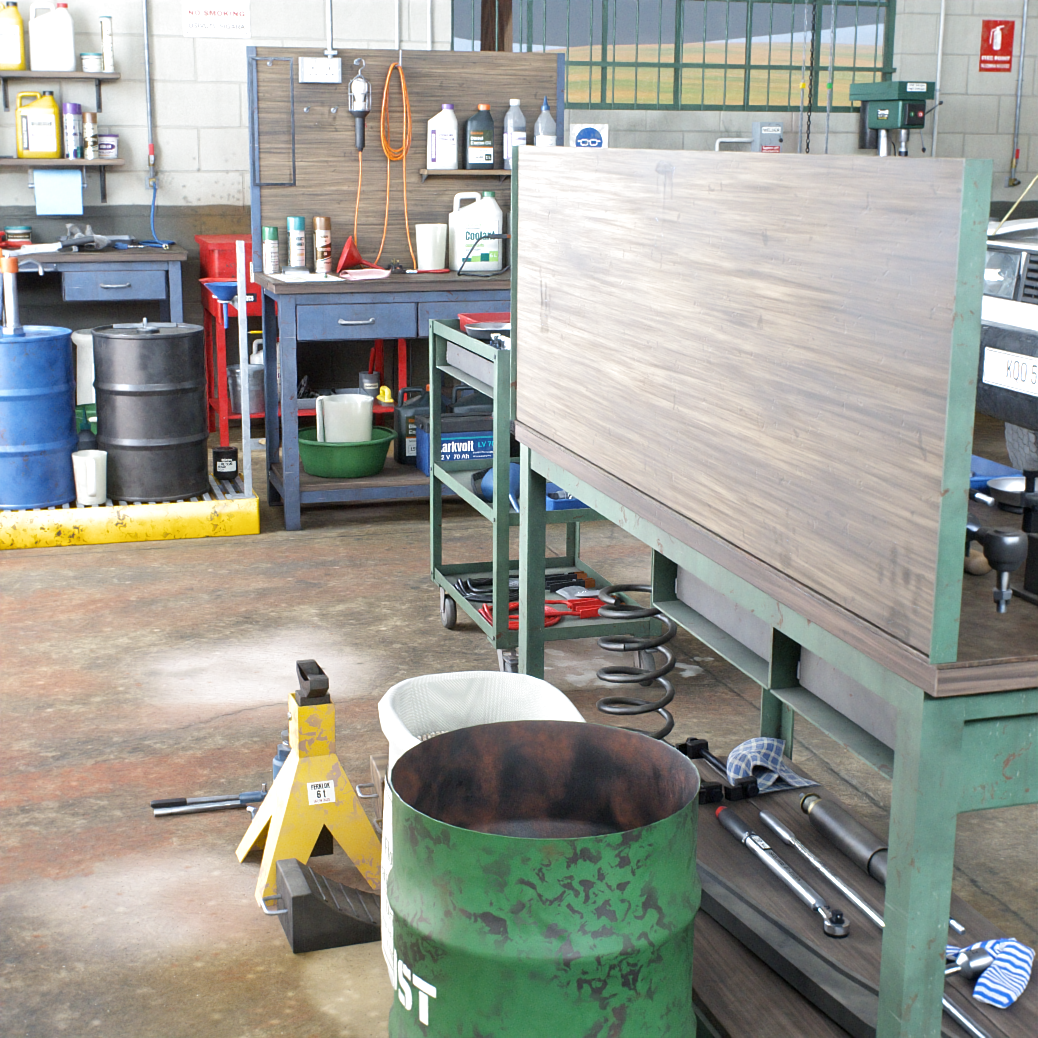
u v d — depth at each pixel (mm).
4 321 6855
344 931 2822
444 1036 2053
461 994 2022
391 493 5862
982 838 3287
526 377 2958
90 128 7120
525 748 2341
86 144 7137
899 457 1701
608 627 4111
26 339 5396
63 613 4770
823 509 1872
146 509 5591
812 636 1932
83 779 3550
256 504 5700
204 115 7462
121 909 2958
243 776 3574
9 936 2856
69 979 2713
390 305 5701
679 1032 2120
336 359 7894
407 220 6042
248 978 2721
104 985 2695
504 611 4014
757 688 4169
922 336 1643
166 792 3484
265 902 2976
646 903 2008
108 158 7249
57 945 2826
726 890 2623
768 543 2019
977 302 1568
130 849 3206
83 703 4022
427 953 2049
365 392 7521
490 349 3931
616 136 8052
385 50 5945
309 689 2984
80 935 2862
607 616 2968
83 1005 2633
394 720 2514
